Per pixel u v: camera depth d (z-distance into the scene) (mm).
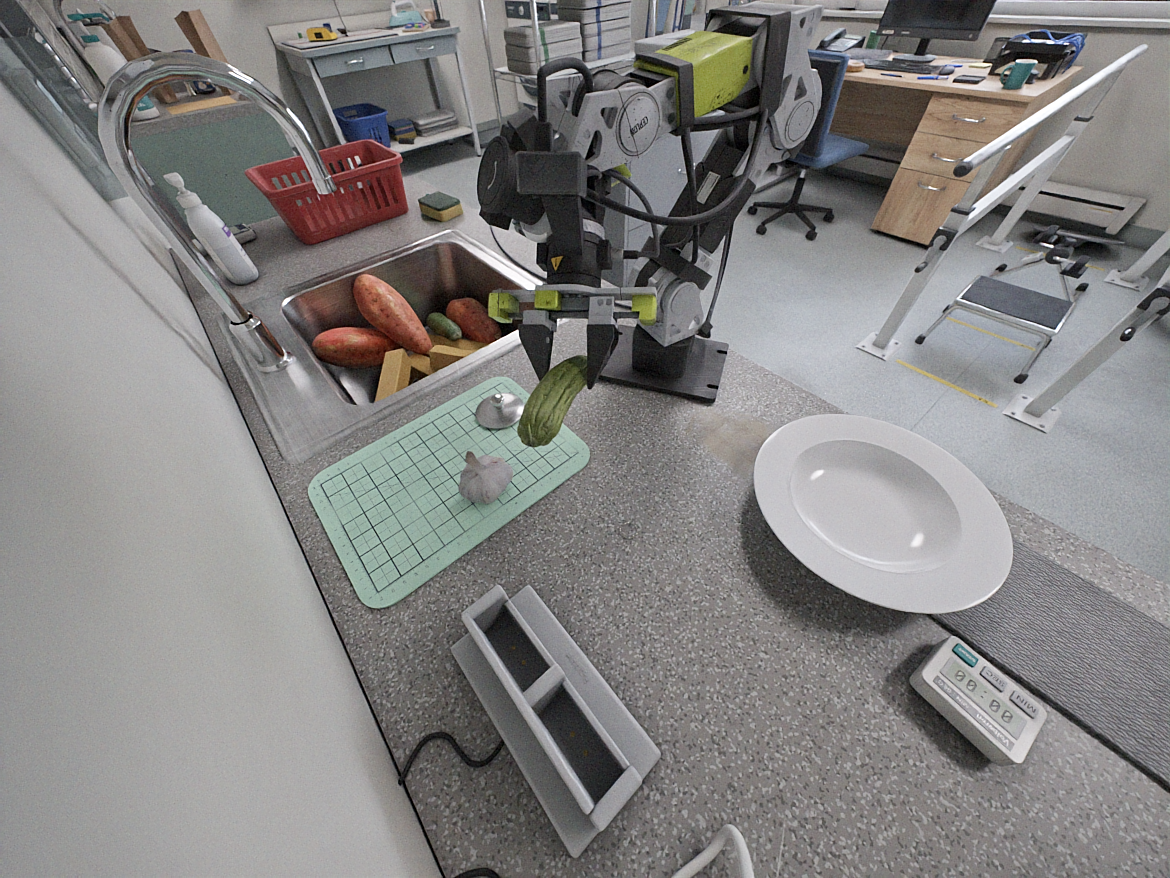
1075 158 2434
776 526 411
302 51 2920
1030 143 2528
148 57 438
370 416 590
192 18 1832
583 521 471
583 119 324
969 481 433
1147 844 292
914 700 349
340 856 216
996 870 287
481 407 580
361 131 3453
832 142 2497
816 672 365
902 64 2375
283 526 464
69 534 187
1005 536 393
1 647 135
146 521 244
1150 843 292
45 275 327
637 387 605
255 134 1961
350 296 882
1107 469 1511
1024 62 1983
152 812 145
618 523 467
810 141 2282
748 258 2593
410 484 511
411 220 1021
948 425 1675
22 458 191
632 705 356
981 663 348
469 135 4436
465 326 911
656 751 326
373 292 839
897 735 335
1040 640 369
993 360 1900
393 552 454
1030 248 2494
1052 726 334
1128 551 1320
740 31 371
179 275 894
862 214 2892
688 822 308
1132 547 1328
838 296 2283
